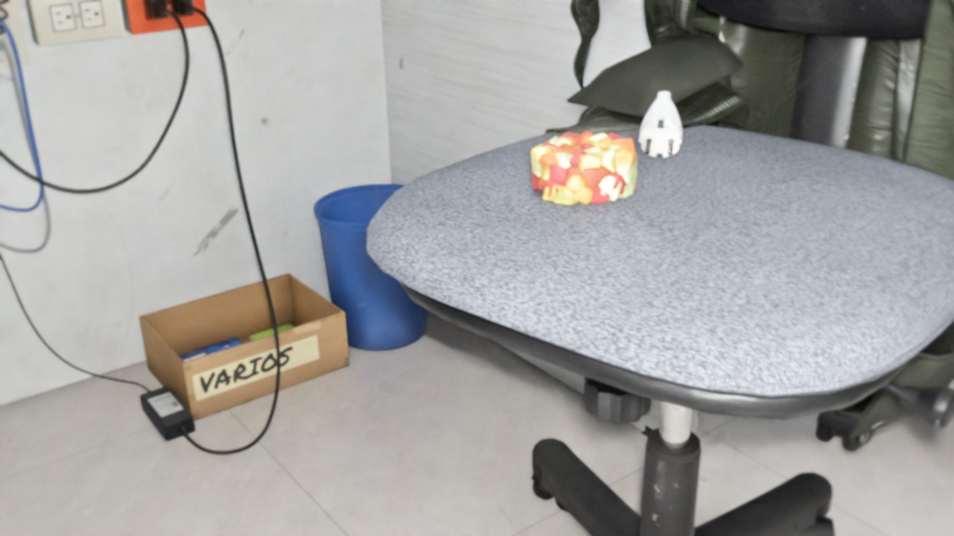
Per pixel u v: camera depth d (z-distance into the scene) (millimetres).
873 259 628
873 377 555
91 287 1485
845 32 871
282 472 1290
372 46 1654
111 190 1457
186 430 1373
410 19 1572
